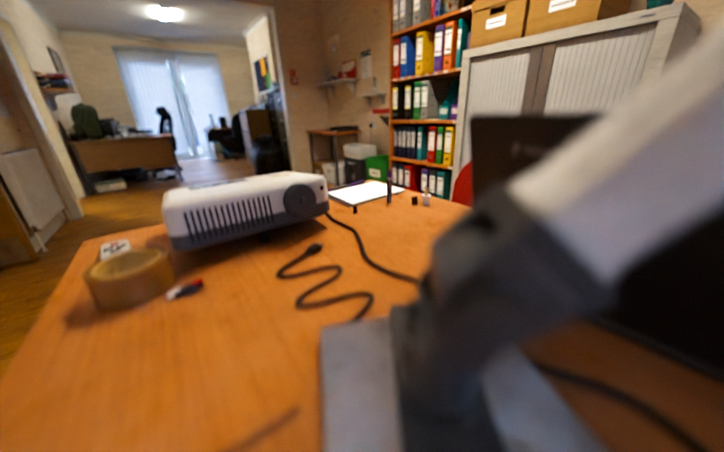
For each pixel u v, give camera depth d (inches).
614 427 8.39
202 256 19.76
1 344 50.75
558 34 54.67
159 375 10.72
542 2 56.63
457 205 27.85
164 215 16.95
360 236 21.87
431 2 83.48
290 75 149.80
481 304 5.67
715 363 9.33
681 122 4.55
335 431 8.02
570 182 5.41
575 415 8.75
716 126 4.47
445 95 96.59
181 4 158.31
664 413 8.71
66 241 93.82
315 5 147.29
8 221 75.16
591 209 5.17
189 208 17.19
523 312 5.58
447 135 89.27
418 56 90.92
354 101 146.08
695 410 8.75
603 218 5.20
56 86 141.79
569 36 53.37
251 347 11.83
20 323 55.92
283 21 140.47
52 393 10.18
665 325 9.94
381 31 118.21
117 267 16.38
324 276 16.74
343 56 144.27
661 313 9.84
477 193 13.54
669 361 10.42
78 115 145.44
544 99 59.80
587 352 10.93
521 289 5.74
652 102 5.07
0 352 48.97
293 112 156.48
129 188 163.52
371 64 128.37
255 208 19.51
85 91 208.58
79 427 9.01
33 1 146.49
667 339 10.13
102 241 22.93
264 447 8.25
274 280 16.54
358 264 17.89
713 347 9.14
